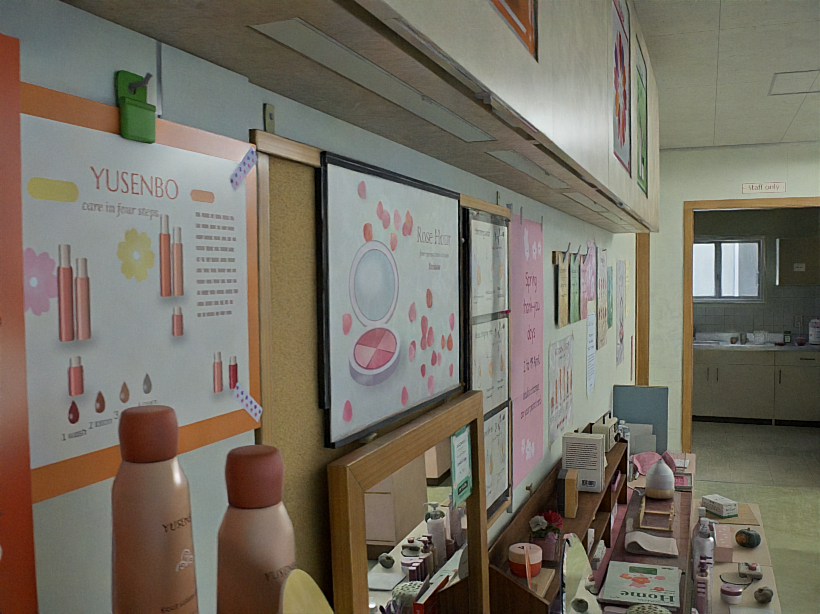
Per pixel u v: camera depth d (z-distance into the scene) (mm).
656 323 5684
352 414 873
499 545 1510
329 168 814
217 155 634
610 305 3347
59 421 479
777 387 7528
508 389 1569
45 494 468
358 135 931
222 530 417
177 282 588
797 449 6559
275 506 421
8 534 406
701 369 7793
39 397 464
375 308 930
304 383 792
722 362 7714
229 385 654
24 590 415
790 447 6641
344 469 788
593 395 2883
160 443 443
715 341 8157
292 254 767
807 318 7864
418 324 1069
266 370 711
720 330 8194
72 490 489
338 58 634
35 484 461
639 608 1554
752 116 4417
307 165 792
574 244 2438
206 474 634
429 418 1042
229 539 411
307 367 798
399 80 710
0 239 400
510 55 813
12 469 408
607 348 3274
